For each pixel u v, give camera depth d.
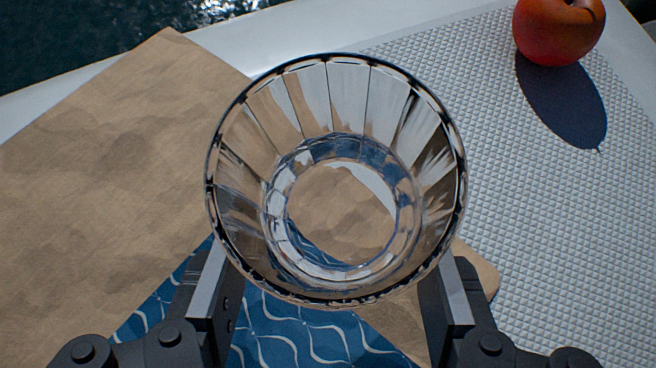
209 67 0.309
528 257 0.261
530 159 0.287
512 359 0.093
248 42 0.324
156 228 0.255
